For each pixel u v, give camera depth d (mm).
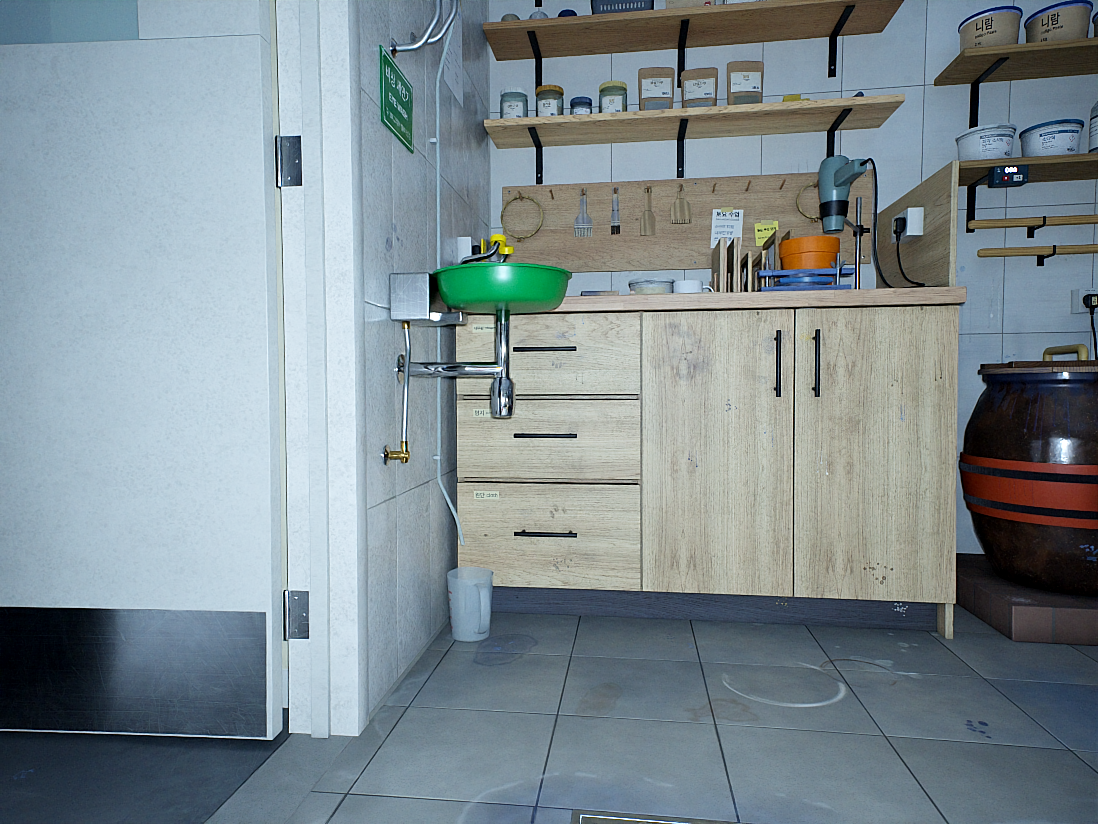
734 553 1844
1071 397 1825
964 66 2167
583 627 1878
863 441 1794
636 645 1748
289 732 1323
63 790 1152
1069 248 2219
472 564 1936
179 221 1262
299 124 1282
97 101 1272
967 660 1664
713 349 1834
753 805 1090
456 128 2048
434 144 1793
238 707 1279
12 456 1313
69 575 1308
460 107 2097
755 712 1393
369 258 1375
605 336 1869
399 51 1510
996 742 1289
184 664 1288
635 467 1870
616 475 1877
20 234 1297
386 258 1468
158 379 1277
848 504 1804
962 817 1067
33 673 1321
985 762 1221
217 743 1288
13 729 1330
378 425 1421
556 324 1885
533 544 1912
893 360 1779
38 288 1296
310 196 1269
